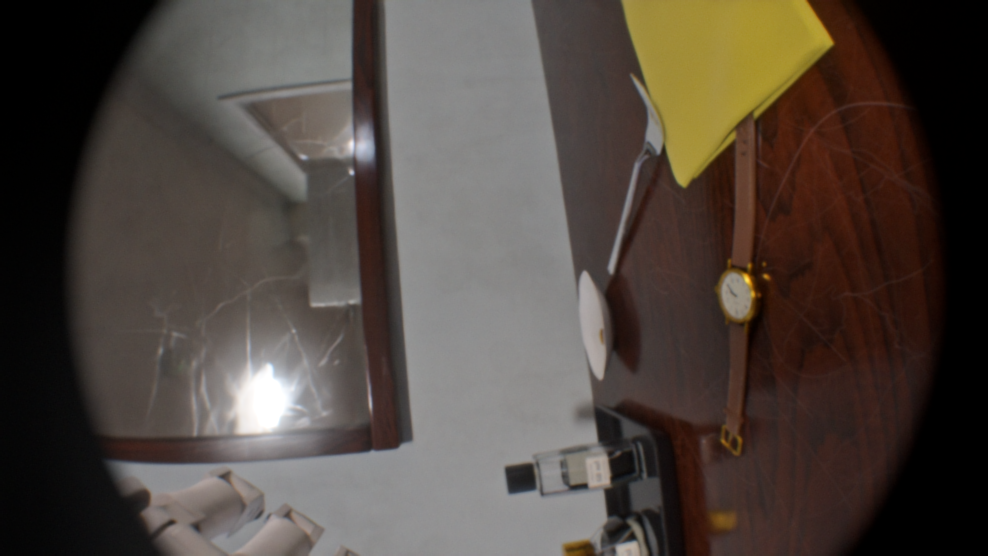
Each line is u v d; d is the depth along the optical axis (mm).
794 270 172
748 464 213
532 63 620
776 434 189
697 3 209
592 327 454
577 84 444
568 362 547
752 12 168
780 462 186
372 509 491
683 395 284
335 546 478
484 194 576
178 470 471
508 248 566
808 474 167
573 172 498
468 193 574
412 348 530
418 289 544
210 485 84
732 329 216
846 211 140
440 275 550
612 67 345
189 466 474
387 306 511
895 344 122
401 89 591
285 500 482
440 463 509
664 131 271
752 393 208
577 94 449
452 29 617
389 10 614
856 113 128
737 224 204
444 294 546
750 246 196
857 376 140
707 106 217
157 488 463
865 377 136
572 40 441
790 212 170
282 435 471
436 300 544
